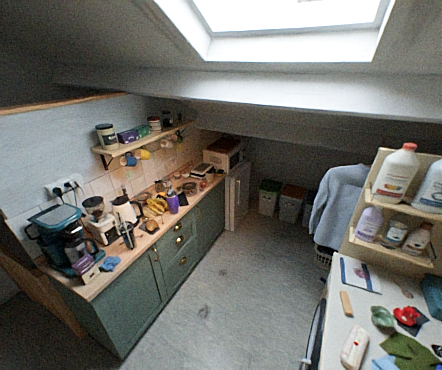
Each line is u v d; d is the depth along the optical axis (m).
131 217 1.595
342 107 1.030
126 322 1.551
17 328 1.903
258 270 2.359
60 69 1.935
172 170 2.265
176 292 2.149
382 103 0.969
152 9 0.911
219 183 2.323
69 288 1.235
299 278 2.278
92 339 1.817
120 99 1.570
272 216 3.120
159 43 1.161
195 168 2.267
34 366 1.677
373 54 0.859
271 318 1.940
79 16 1.109
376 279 1.241
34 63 1.860
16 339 1.833
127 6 0.934
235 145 2.460
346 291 1.162
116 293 1.392
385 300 1.156
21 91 1.831
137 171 1.854
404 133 1.593
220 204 2.507
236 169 2.571
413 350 0.969
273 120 2.044
